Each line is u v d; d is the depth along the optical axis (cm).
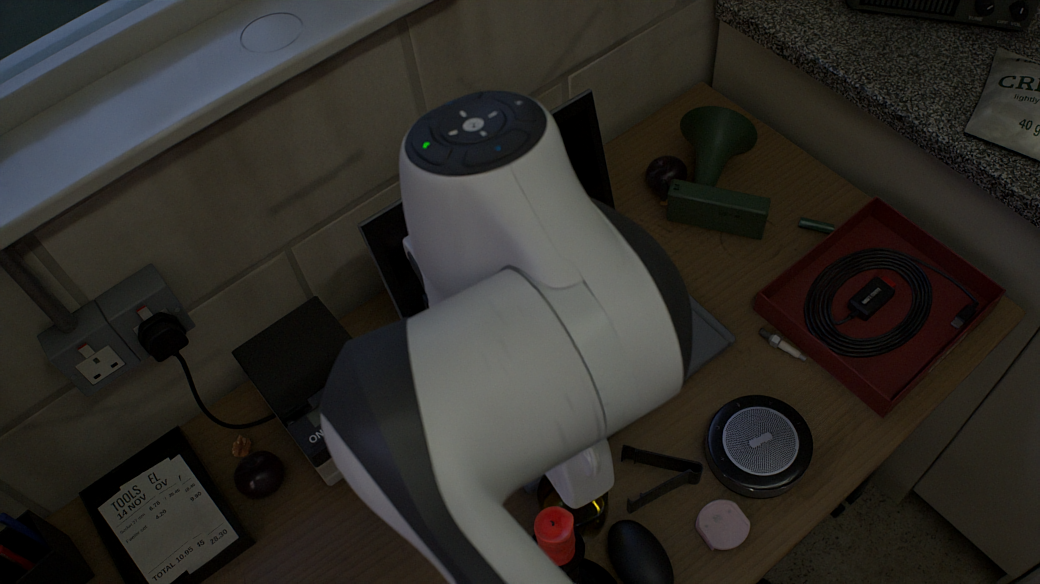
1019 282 111.0
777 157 127.5
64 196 75.2
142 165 83.1
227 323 105.7
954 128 107.0
